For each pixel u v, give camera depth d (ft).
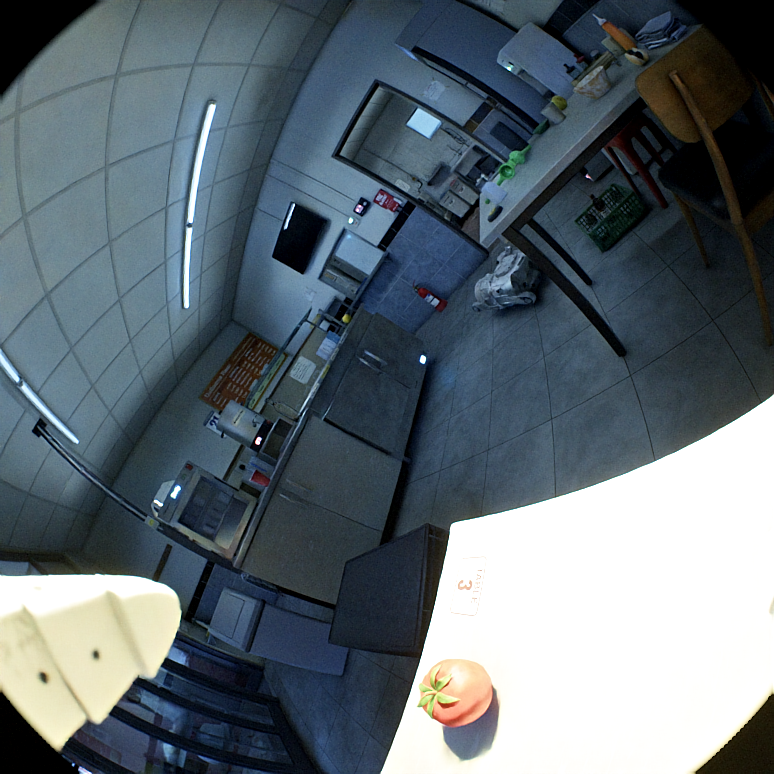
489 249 10.170
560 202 6.534
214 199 7.319
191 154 4.879
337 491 5.773
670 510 0.379
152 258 6.245
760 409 0.251
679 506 0.364
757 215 0.692
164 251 6.612
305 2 2.617
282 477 5.351
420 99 6.164
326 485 5.719
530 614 0.528
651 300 2.889
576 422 3.412
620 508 0.492
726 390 1.590
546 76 2.895
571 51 2.200
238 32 2.476
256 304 14.661
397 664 3.452
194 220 7.088
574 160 1.766
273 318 15.172
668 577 0.307
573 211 5.702
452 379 7.561
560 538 0.593
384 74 5.639
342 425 6.409
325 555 5.029
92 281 4.335
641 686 0.201
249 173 8.038
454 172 14.806
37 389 3.615
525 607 0.553
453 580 0.819
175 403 12.391
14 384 2.777
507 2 1.734
